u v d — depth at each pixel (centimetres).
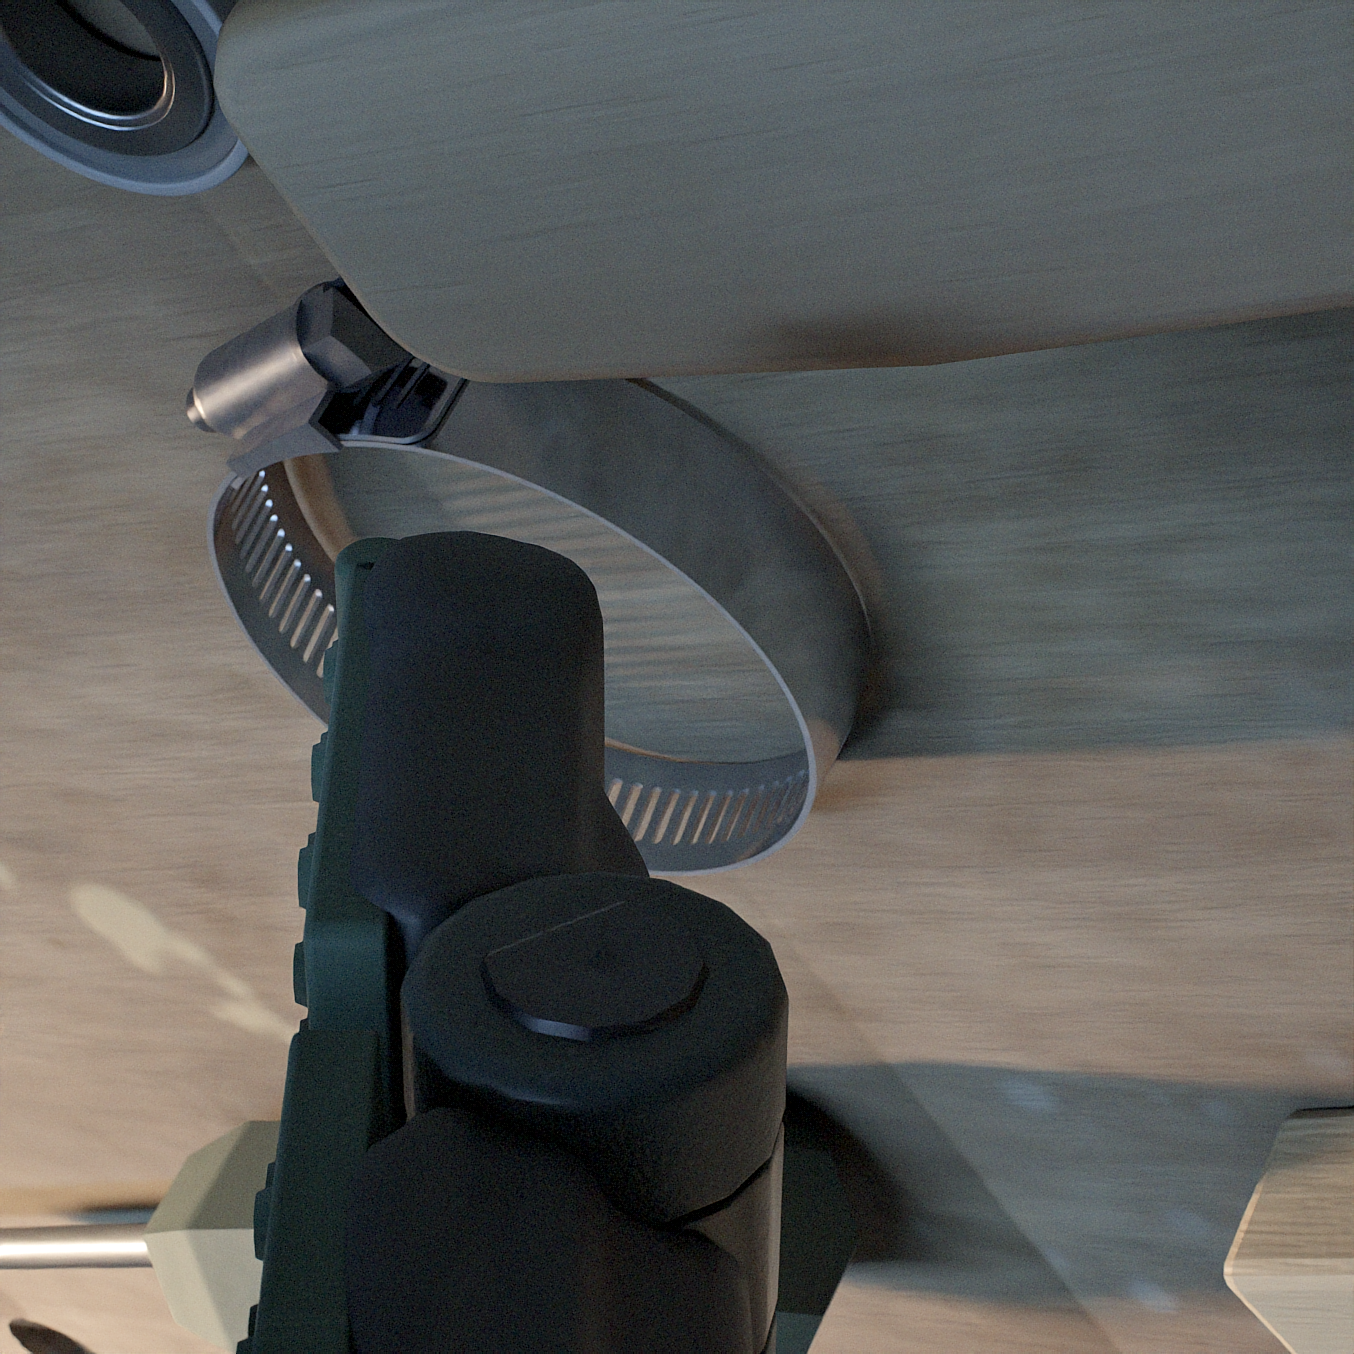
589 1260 13.2
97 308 30.5
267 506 31.0
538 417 27.5
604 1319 13.1
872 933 33.4
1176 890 30.5
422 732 15.6
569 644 16.4
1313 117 17.2
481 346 21.8
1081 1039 33.3
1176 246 18.4
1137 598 27.4
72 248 29.9
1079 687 28.7
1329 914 29.8
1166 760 29.0
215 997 41.4
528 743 15.7
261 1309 12.6
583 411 27.6
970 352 19.9
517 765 15.5
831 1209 36.5
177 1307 43.0
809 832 32.4
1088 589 27.6
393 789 15.2
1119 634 27.9
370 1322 12.5
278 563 32.7
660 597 30.3
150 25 25.7
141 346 30.7
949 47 17.9
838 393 26.9
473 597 16.5
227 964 40.5
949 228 19.0
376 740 15.6
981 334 19.6
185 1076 43.8
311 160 21.0
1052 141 18.1
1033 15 17.5
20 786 39.1
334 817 15.2
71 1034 44.3
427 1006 13.9
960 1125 35.8
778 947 34.5
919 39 18.0
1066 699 28.9
